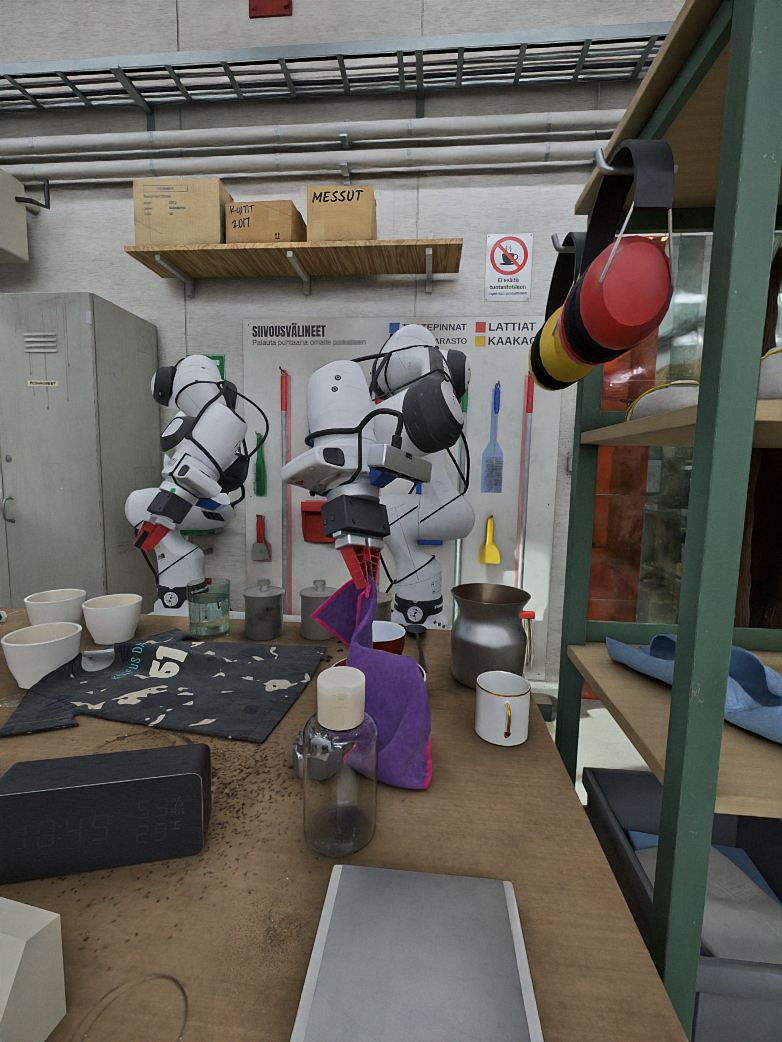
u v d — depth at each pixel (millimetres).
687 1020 419
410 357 751
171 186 1915
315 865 353
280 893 329
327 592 821
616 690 583
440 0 2020
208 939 296
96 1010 257
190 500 816
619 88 1993
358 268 2075
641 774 725
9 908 250
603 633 744
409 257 1957
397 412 518
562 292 659
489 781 452
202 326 2267
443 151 1988
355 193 1855
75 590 858
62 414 1897
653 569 4802
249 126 2148
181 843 354
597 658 683
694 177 599
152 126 2184
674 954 413
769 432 450
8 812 325
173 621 893
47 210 2276
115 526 2023
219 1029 249
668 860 414
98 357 1890
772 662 681
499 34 1806
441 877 318
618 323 401
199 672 664
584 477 704
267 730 524
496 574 2252
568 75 1958
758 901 581
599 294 401
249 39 2108
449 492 1047
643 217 673
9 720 532
